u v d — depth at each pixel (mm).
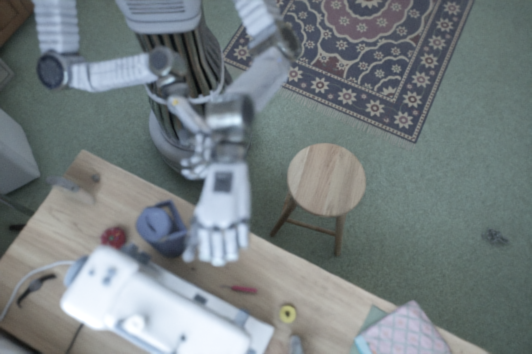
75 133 2058
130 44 2264
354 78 2177
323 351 997
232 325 757
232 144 676
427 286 1785
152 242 902
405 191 1947
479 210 1913
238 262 1077
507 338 1707
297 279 1061
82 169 1174
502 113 2107
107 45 2261
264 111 2108
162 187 1952
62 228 1110
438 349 986
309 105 2120
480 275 1803
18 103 2122
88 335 1010
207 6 2366
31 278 1060
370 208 1916
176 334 746
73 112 2103
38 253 1084
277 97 2139
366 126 2074
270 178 1970
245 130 689
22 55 2234
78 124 2077
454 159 2010
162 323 752
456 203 1926
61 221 1117
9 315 1026
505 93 2152
